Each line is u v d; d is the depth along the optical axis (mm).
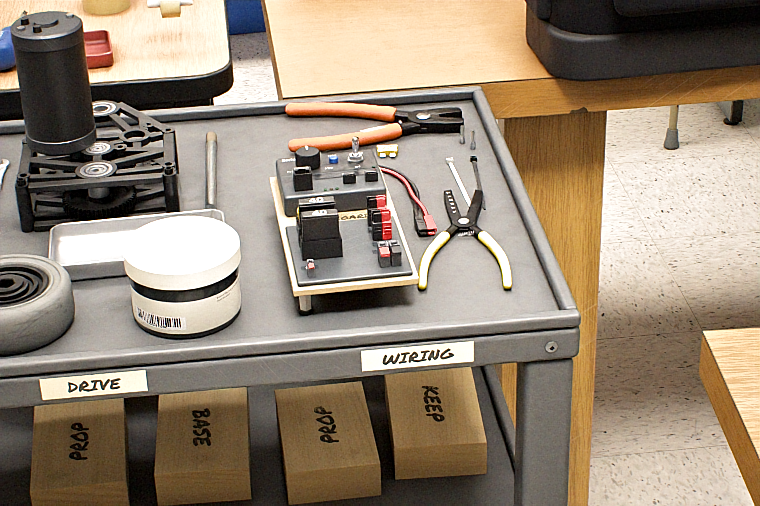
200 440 1557
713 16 1643
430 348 1249
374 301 1300
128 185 1406
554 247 1837
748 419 1147
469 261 1351
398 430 1563
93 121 1463
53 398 1231
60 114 1428
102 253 1376
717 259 2799
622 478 2275
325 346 1237
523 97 1676
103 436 1568
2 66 1659
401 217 1422
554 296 1299
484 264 1346
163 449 1547
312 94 1647
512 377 1919
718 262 2790
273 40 1776
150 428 1642
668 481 2266
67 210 1419
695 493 2241
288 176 1387
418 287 1309
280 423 1579
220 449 1545
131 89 1645
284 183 1376
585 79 1649
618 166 3120
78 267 1332
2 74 1664
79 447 1553
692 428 2373
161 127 1494
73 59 1413
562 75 1655
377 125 1589
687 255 2814
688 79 1690
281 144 1557
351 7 1857
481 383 1696
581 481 2010
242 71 3575
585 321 1892
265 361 1238
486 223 1408
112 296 1318
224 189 1478
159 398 1622
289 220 1360
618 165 3123
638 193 3020
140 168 1421
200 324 1253
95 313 1296
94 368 1223
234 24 3744
